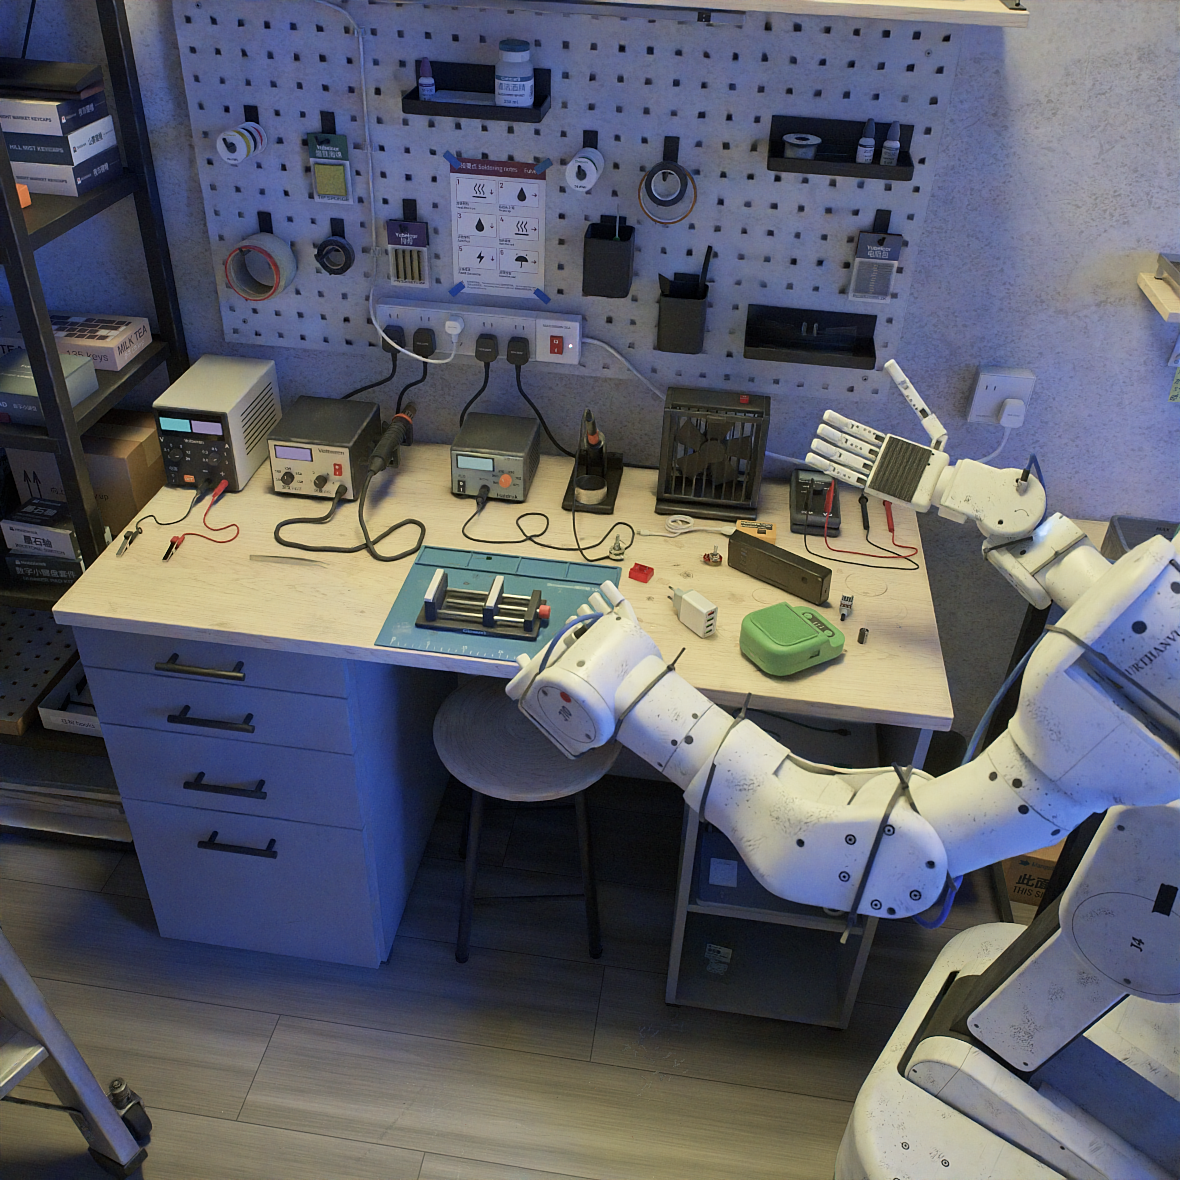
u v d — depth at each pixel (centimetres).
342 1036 187.2
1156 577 80.2
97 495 191.7
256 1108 176.5
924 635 157.9
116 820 216.3
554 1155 172.2
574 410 193.1
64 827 214.7
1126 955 113.1
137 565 164.7
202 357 189.7
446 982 196.5
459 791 234.2
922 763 152.9
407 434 183.8
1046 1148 134.6
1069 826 84.5
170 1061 182.4
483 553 169.7
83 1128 160.3
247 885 186.3
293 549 169.6
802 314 175.3
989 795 85.4
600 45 157.8
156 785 175.2
